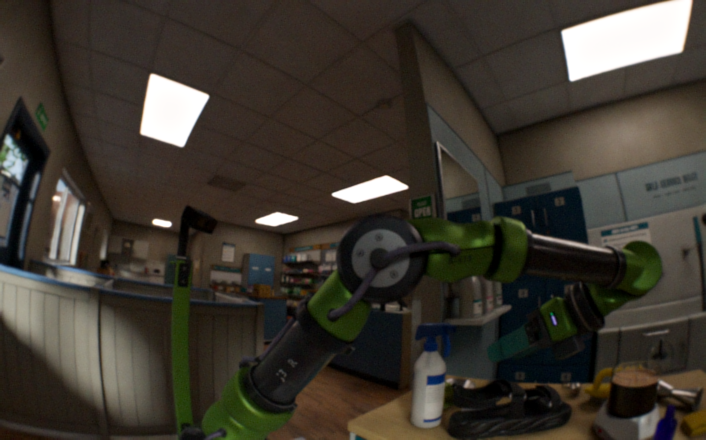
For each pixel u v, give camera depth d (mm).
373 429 417
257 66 1696
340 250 210
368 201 4785
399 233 204
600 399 311
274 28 1372
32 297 706
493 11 1118
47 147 1419
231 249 6832
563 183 1625
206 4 1115
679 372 455
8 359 466
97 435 753
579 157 1748
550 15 1009
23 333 602
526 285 1363
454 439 349
